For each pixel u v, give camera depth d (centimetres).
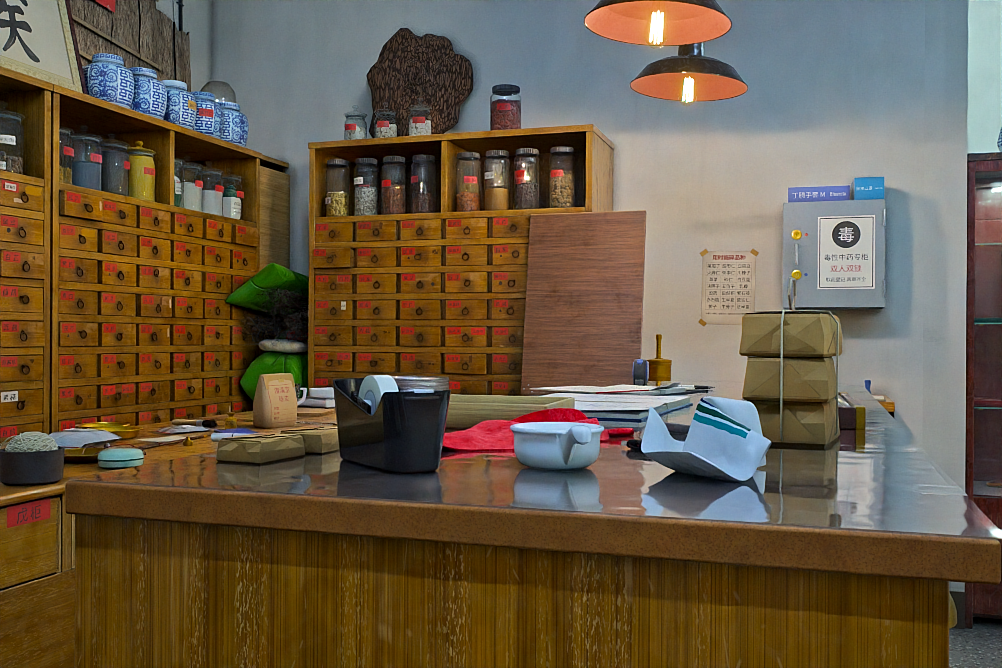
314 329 404.9
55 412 315.1
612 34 266.4
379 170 438.0
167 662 80.1
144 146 374.0
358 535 73.6
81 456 166.0
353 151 411.4
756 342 113.2
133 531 81.2
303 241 452.1
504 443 108.5
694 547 65.7
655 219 400.7
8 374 296.8
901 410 371.2
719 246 392.6
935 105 367.5
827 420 111.6
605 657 68.6
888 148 372.7
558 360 360.1
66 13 341.8
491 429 115.2
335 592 75.3
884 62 373.1
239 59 462.9
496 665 71.1
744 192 389.5
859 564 62.4
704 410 87.5
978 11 540.5
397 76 422.8
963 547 60.5
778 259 385.4
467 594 71.9
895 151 371.9
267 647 77.2
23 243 302.3
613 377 352.6
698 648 66.6
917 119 369.5
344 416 94.0
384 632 74.0
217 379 400.0
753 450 83.4
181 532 79.7
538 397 144.7
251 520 76.5
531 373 362.5
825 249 358.8
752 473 82.8
